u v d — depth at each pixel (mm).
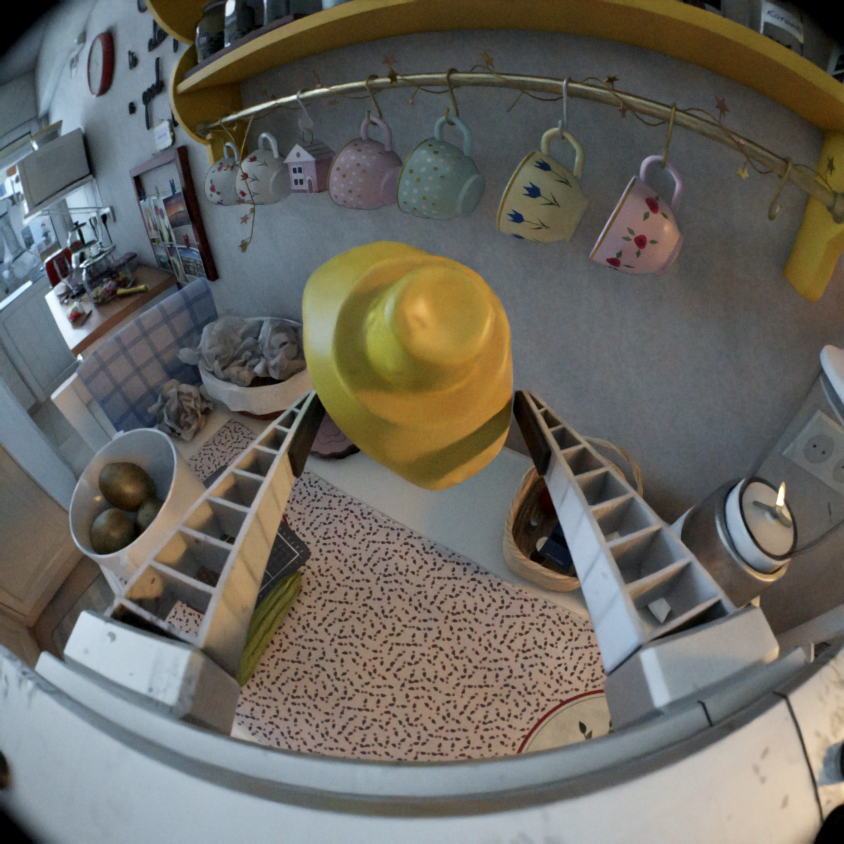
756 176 174
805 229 160
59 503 903
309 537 484
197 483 424
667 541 59
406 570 457
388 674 367
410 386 71
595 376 446
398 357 60
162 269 952
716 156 189
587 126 244
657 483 494
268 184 370
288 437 86
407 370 63
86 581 1016
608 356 416
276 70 318
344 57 279
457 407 78
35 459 885
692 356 344
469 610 422
